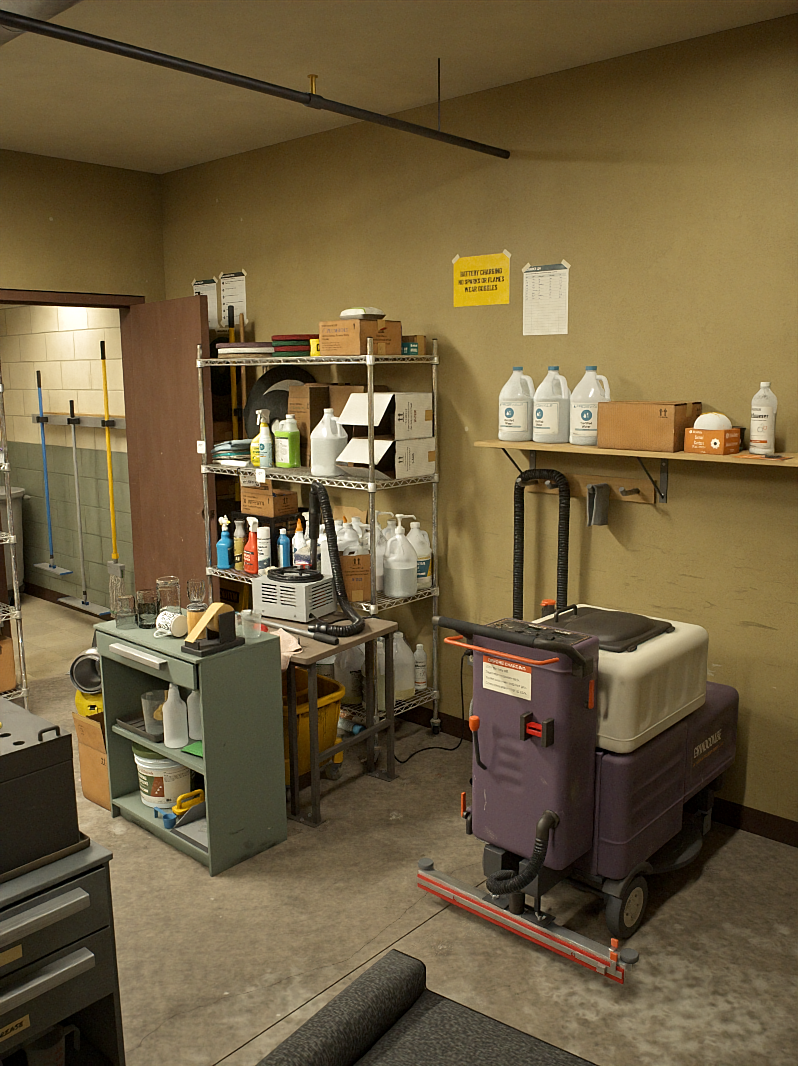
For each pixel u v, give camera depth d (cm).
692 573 347.5
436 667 434.5
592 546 375.4
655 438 322.7
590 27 309.5
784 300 311.2
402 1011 233.5
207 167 507.8
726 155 317.4
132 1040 239.9
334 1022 217.4
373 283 436.5
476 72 357.3
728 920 290.1
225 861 322.7
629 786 269.2
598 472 368.9
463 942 281.2
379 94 385.5
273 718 332.5
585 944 262.3
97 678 477.7
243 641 320.6
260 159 477.9
